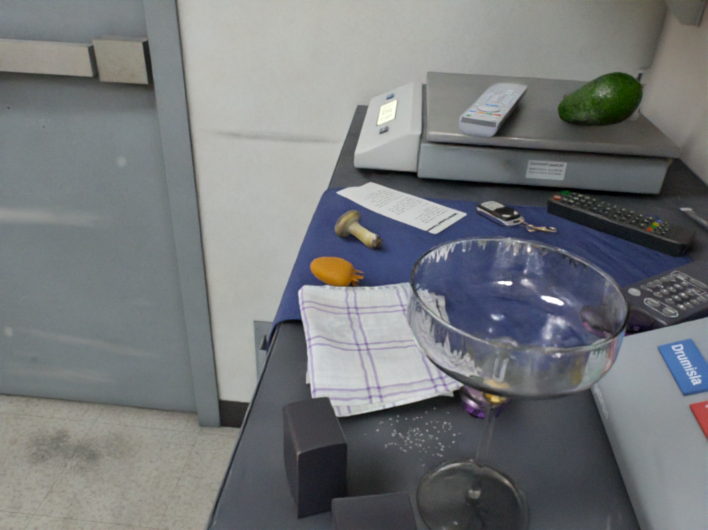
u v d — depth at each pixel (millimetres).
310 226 701
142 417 1711
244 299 1468
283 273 1418
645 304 548
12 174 1389
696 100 924
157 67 1191
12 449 1594
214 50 1173
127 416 1712
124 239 1448
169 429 1675
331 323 496
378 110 987
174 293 1514
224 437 1657
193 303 1477
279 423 427
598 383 450
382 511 299
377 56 1149
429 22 1109
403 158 828
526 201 785
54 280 1531
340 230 652
